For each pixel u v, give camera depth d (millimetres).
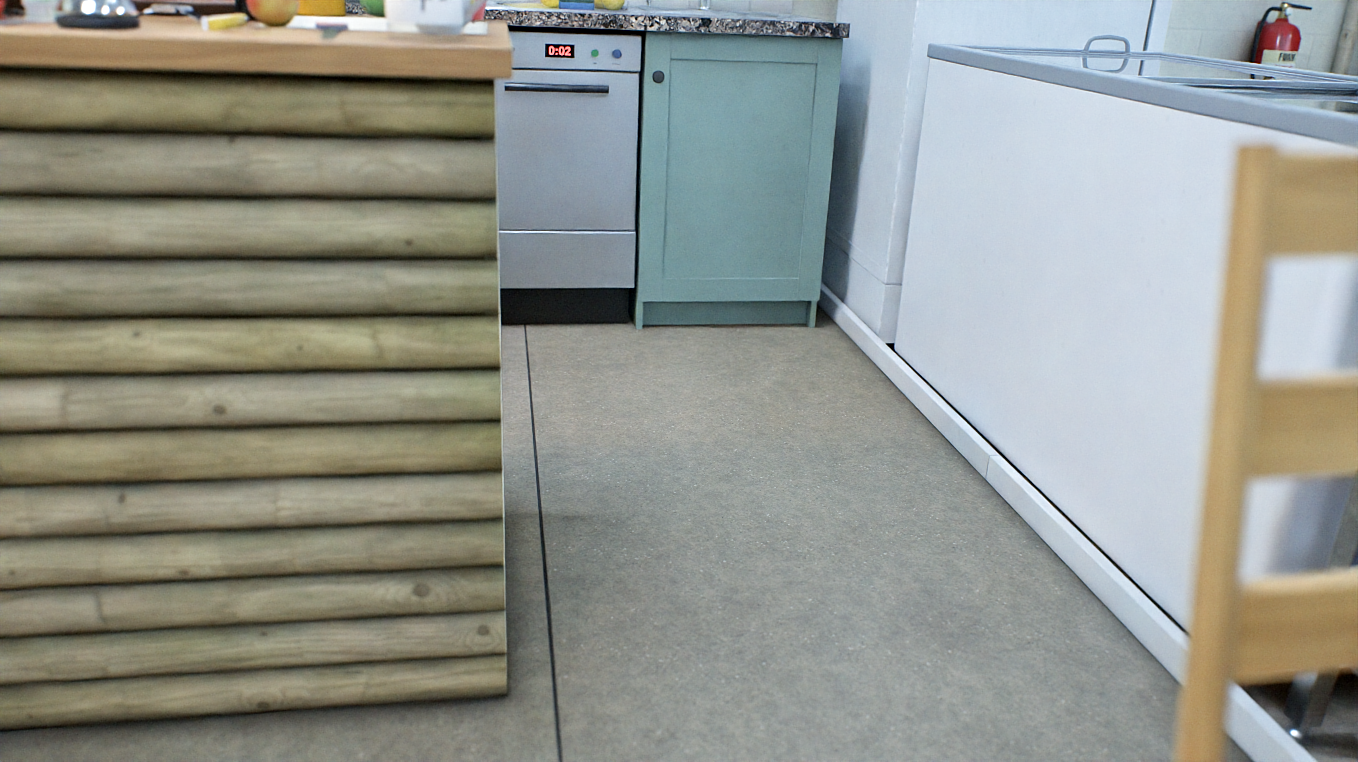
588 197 3019
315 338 1306
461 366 1358
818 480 2278
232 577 1413
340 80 1211
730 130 3005
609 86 2918
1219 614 661
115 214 1217
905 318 2863
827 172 3088
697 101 2961
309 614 1441
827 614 1798
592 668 1630
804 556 1975
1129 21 2829
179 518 1359
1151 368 1781
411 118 1230
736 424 2544
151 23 1317
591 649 1676
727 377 2839
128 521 1349
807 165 3079
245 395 1316
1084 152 1972
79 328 1263
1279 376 651
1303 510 1501
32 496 1326
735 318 3271
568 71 2887
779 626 1758
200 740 1444
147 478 1341
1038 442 2162
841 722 1537
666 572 1901
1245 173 605
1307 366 1438
